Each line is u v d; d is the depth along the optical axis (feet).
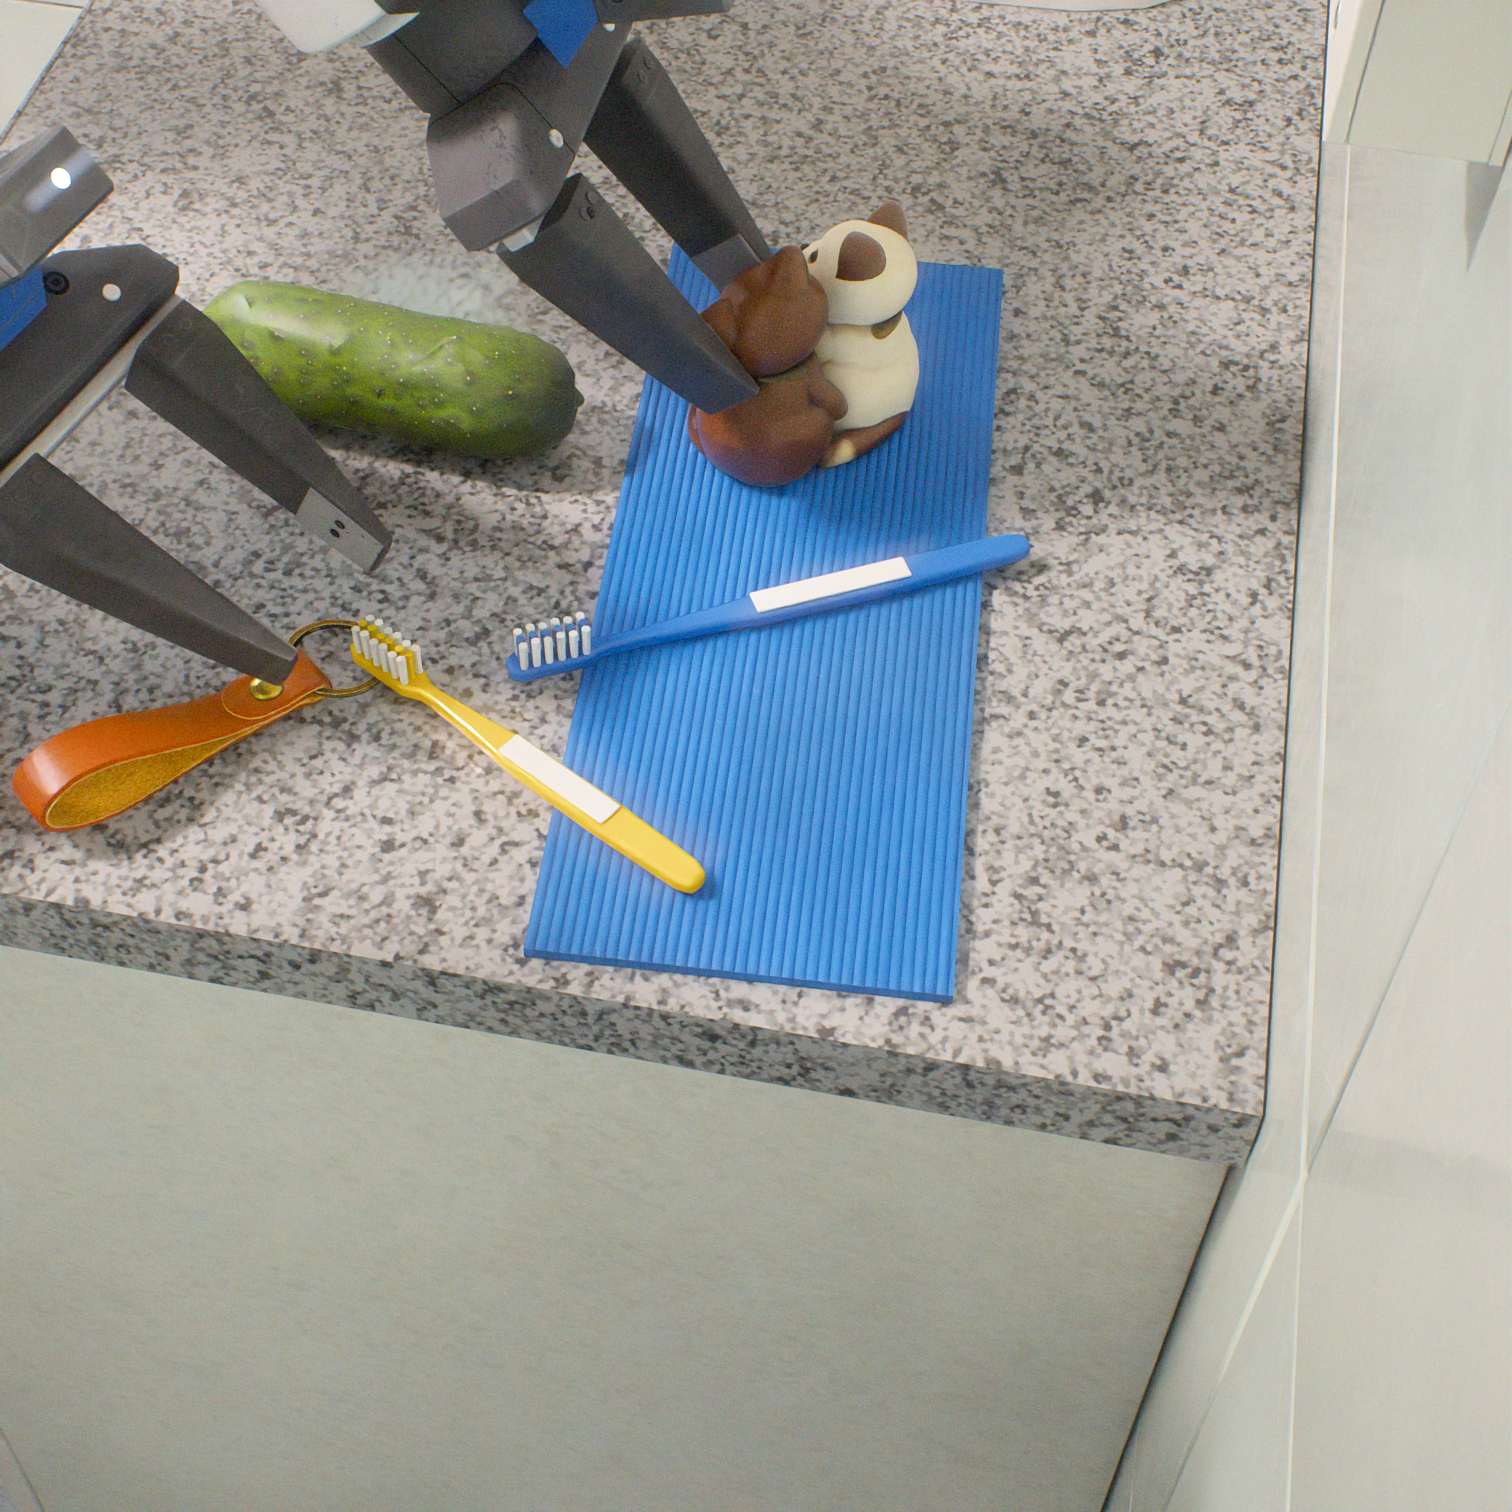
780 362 2.559
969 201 3.070
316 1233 2.889
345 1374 3.205
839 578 2.577
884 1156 2.485
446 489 2.706
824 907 2.323
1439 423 1.888
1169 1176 2.405
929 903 2.329
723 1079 2.429
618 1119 2.534
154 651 2.537
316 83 3.202
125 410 2.778
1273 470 2.758
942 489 2.705
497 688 2.514
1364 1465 1.512
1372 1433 1.503
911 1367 2.854
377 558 2.465
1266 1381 1.953
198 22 3.287
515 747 2.415
